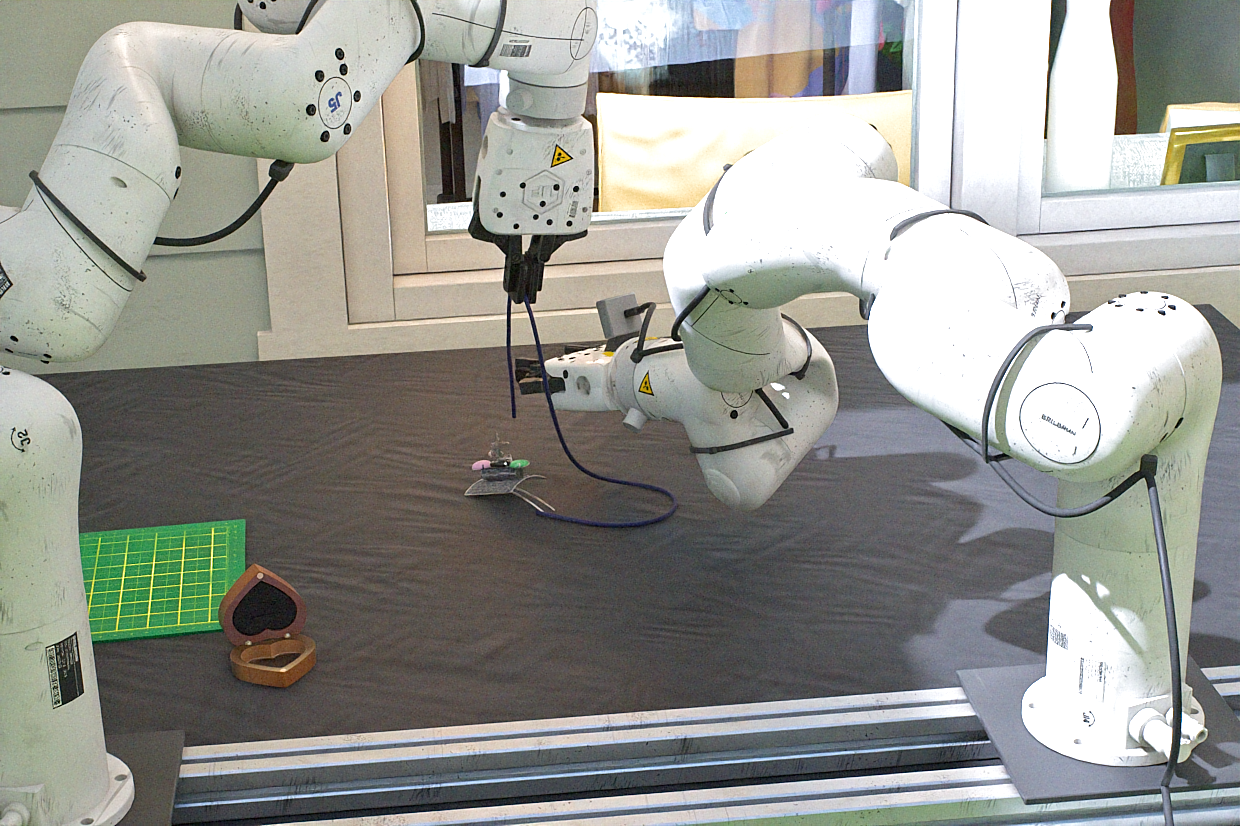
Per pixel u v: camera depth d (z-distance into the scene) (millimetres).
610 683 1661
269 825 1410
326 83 1397
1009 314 1327
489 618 1770
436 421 2185
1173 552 1405
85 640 1375
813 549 1879
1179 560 1410
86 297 1330
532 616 1771
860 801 1420
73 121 1362
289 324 2445
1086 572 1419
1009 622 1742
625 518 1950
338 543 1914
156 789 1444
